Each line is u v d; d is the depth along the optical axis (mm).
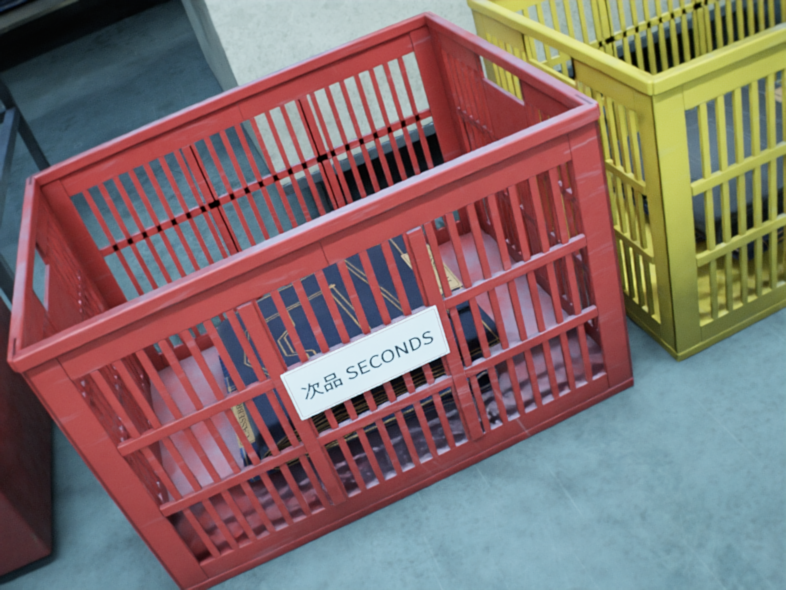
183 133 1048
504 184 748
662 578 743
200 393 1140
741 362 922
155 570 924
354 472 864
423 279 767
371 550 866
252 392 769
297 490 851
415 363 812
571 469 875
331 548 883
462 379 845
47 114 2500
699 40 1231
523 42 979
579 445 898
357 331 1006
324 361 775
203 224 1577
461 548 836
